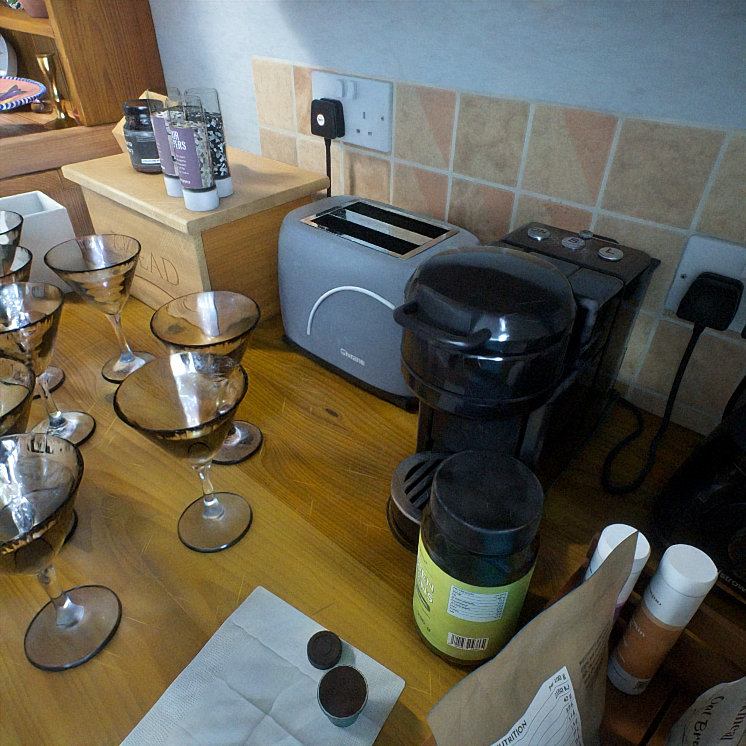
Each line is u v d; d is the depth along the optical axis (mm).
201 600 483
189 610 476
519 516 354
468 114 677
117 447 633
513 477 380
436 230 682
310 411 687
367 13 712
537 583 500
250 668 436
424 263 429
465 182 721
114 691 424
